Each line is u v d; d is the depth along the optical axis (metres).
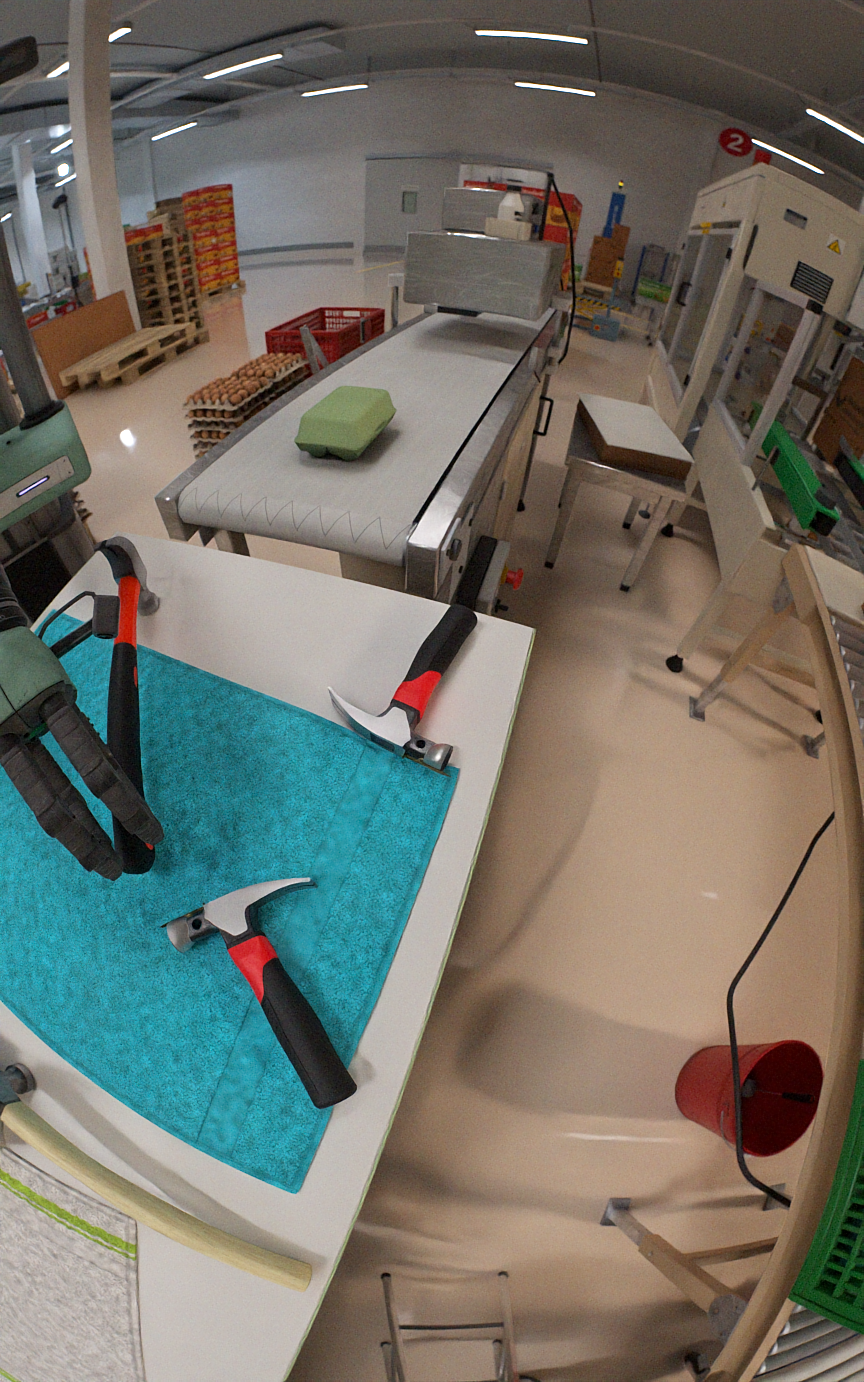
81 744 0.209
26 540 0.676
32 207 3.549
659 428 1.446
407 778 0.384
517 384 0.836
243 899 0.296
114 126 3.321
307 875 0.333
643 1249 0.455
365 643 0.464
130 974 0.270
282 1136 0.220
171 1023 0.255
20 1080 0.185
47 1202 0.129
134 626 0.393
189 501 0.555
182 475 0.583
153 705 0.401
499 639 0.479
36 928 0.271
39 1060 0.211
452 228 0.798
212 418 1.505
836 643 0.796
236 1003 0.273
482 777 0.394
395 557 0.536
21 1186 0.129
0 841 0.303
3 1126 0.157
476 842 0.363
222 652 0.446
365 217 8.193
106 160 1.707
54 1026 0.229
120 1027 0.244
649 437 1.380
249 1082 0.241
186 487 0.560
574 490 1.496
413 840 0.356
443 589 0.590
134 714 0.345
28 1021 0.224
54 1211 0.126
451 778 0.387
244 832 0.346
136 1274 0.114
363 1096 0.248
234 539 0.729
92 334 2.936
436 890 0.339
